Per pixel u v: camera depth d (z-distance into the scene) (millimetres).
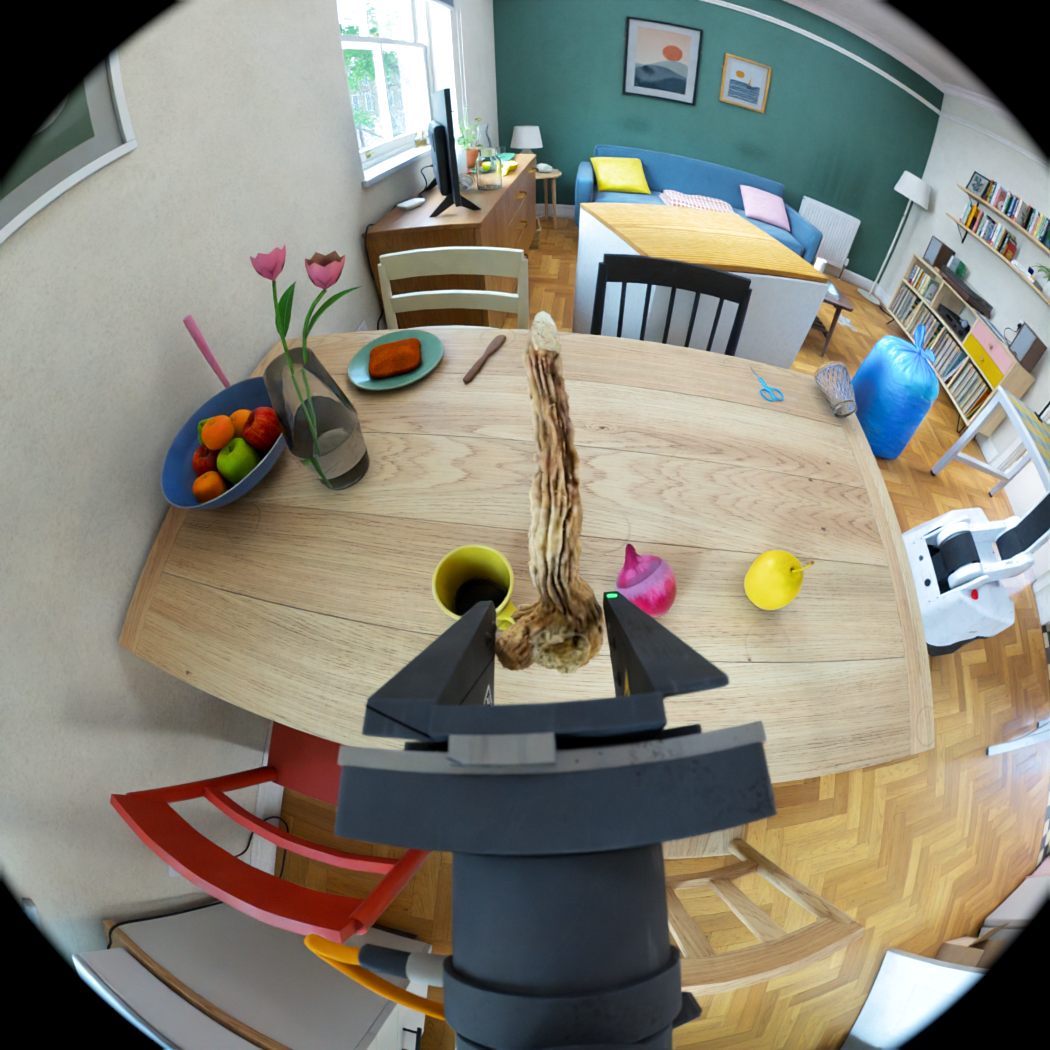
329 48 471
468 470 605
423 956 64
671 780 71
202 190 436
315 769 631
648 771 73
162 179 324
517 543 544
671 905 377
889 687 415
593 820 68
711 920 743
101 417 404
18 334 178
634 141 2282
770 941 239
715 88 1642
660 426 649
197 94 251
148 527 553
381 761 80
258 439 564
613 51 1534
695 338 1179
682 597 502
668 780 71
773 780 377
